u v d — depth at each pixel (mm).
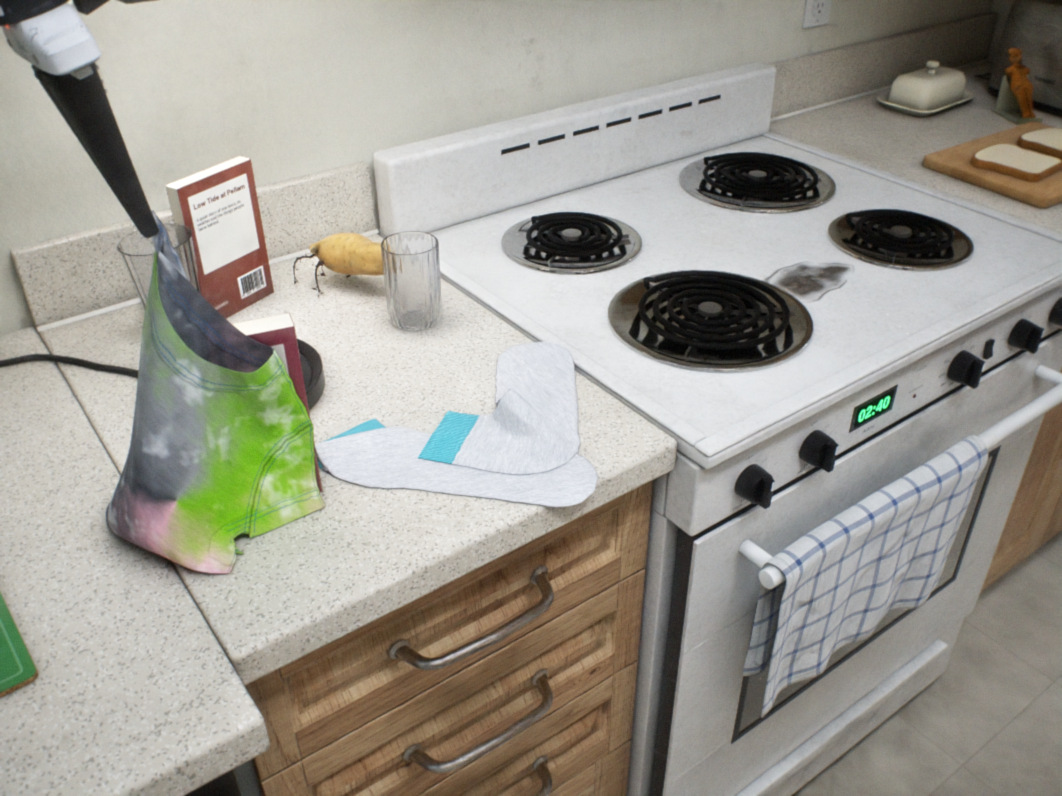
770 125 1713
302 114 1221
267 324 773
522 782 1126
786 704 1330
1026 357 1280
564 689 1073
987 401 1267
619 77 1506
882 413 1106
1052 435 1684
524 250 1288
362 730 890
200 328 737
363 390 1008
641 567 1052
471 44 1321
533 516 847
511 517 838
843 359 1053
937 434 1217
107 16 1034
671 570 1058
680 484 961
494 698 999
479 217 1383
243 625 736
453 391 1005
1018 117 1746
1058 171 1468
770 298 1168
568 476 880
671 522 1012
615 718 1178
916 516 1123
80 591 767
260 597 761
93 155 639
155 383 729
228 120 1167
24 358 1060
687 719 1157
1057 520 1941
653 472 928
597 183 1492
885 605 1187
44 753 640
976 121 1727
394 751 940
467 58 1328
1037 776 1629
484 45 1334
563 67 1433
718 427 949
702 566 1005
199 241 1071
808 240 1311
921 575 1215
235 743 658
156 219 694
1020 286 1182
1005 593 1990
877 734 1708
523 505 851
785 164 1519
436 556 799
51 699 678
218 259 1102
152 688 686
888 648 1481
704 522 978
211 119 1154
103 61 1053
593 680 1103
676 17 1519
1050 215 1372
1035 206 1396
